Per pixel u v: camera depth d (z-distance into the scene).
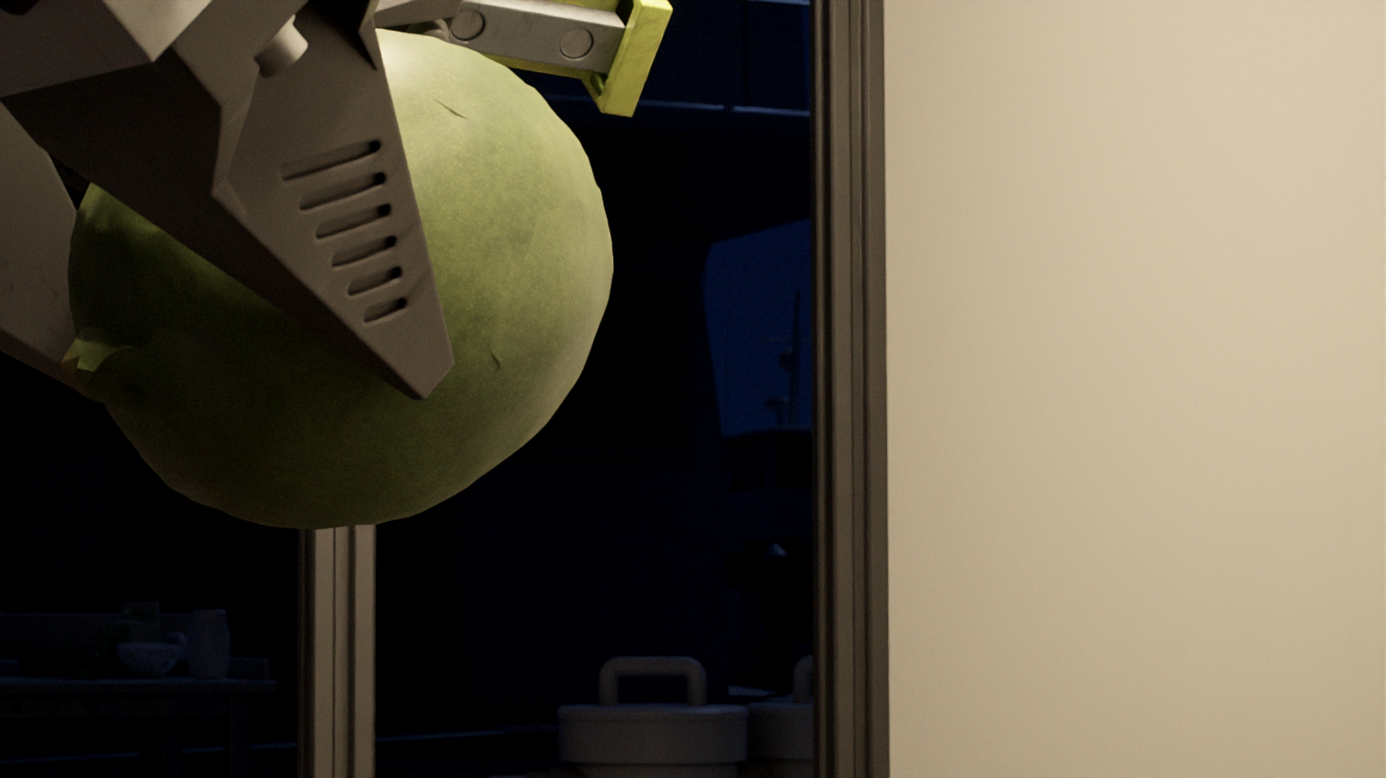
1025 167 0.933
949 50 0.986
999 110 0.951
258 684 4.915
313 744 0.919
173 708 4.917
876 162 1.029
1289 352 0.788
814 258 1.035
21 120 0.316
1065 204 0.907
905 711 1.005
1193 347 0.835
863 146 1.030
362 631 0.926
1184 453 0.838
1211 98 0.829
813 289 1.035
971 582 0.961
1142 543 0.859
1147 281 0.860
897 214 1.021
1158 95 0.856
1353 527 0.758
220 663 4.985
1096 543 0.884
